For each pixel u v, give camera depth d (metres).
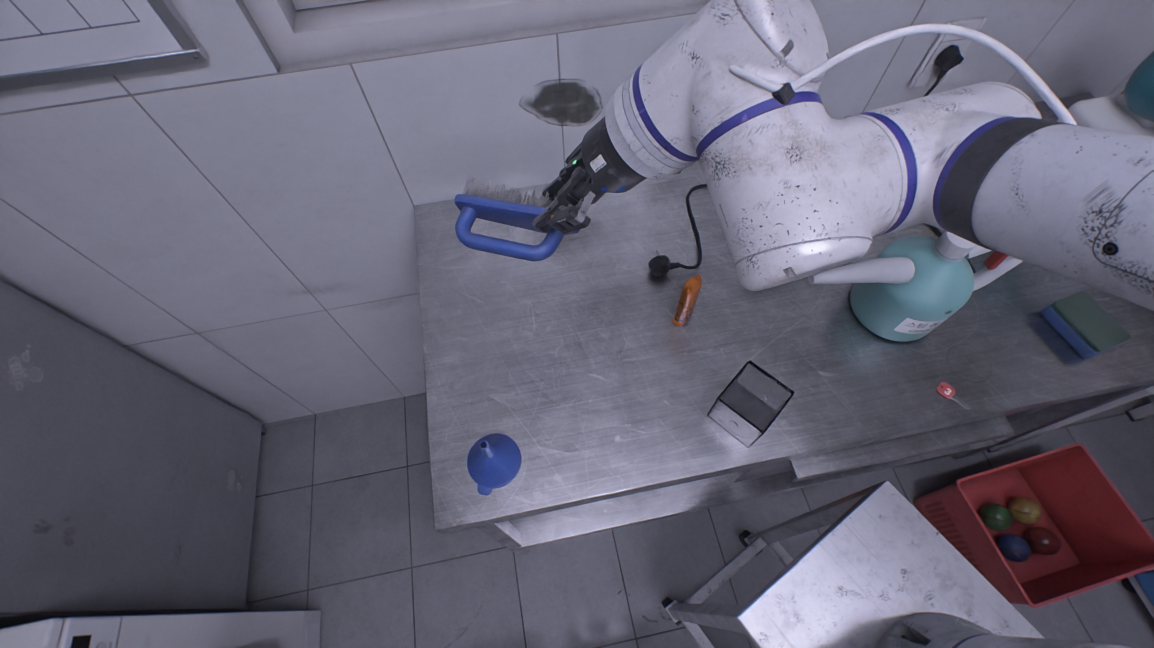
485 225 0.973
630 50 0.806
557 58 0.794
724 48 0.379
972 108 0.389
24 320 0.961
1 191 0.805
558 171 1.000
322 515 1.595
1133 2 0.918
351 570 1.519
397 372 1.603
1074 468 1.432
